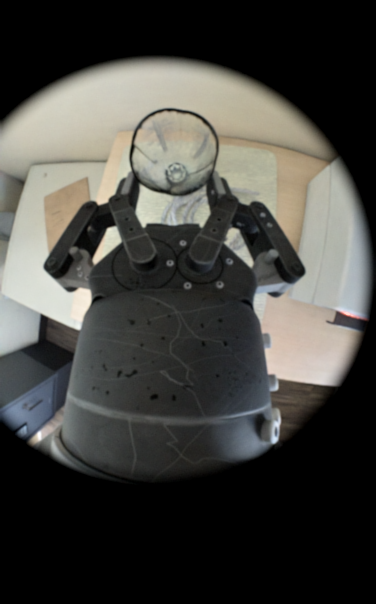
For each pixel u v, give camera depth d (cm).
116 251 9.0
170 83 25.2
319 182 26.4
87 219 10.4
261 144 34.0
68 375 125.6
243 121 30.1
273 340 32.8
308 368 30.7
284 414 102.3
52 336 145.4
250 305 7.3
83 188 60.1
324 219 24.1
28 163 68.3
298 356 31.4
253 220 10.2
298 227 32.3
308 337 31.1
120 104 32.5
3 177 81.6
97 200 42.2
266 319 33.3
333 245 21.0
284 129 28.0
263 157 33.7
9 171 79.2
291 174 32.6
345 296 17.7
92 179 59.9
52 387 104.8
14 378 88.1
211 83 23.4
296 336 31.7
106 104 32.8
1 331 101.5
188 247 8.8
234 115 29.3
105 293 7.7
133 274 8.2
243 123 30.6
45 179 65.2
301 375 30.9
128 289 7.7
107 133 43.9
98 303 5.5
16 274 66.9
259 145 34.1
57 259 8.8
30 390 84.6
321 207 25.3
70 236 9.7
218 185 11.8
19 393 78.8
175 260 8.4
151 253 7.7
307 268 27.1
